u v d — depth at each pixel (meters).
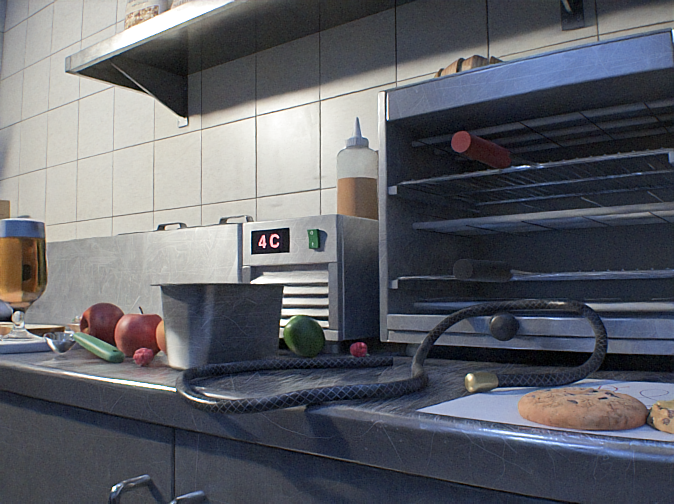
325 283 0.909
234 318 0.730
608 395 0.421
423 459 0.439
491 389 0.549
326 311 0.897
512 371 0.699
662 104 0.722
